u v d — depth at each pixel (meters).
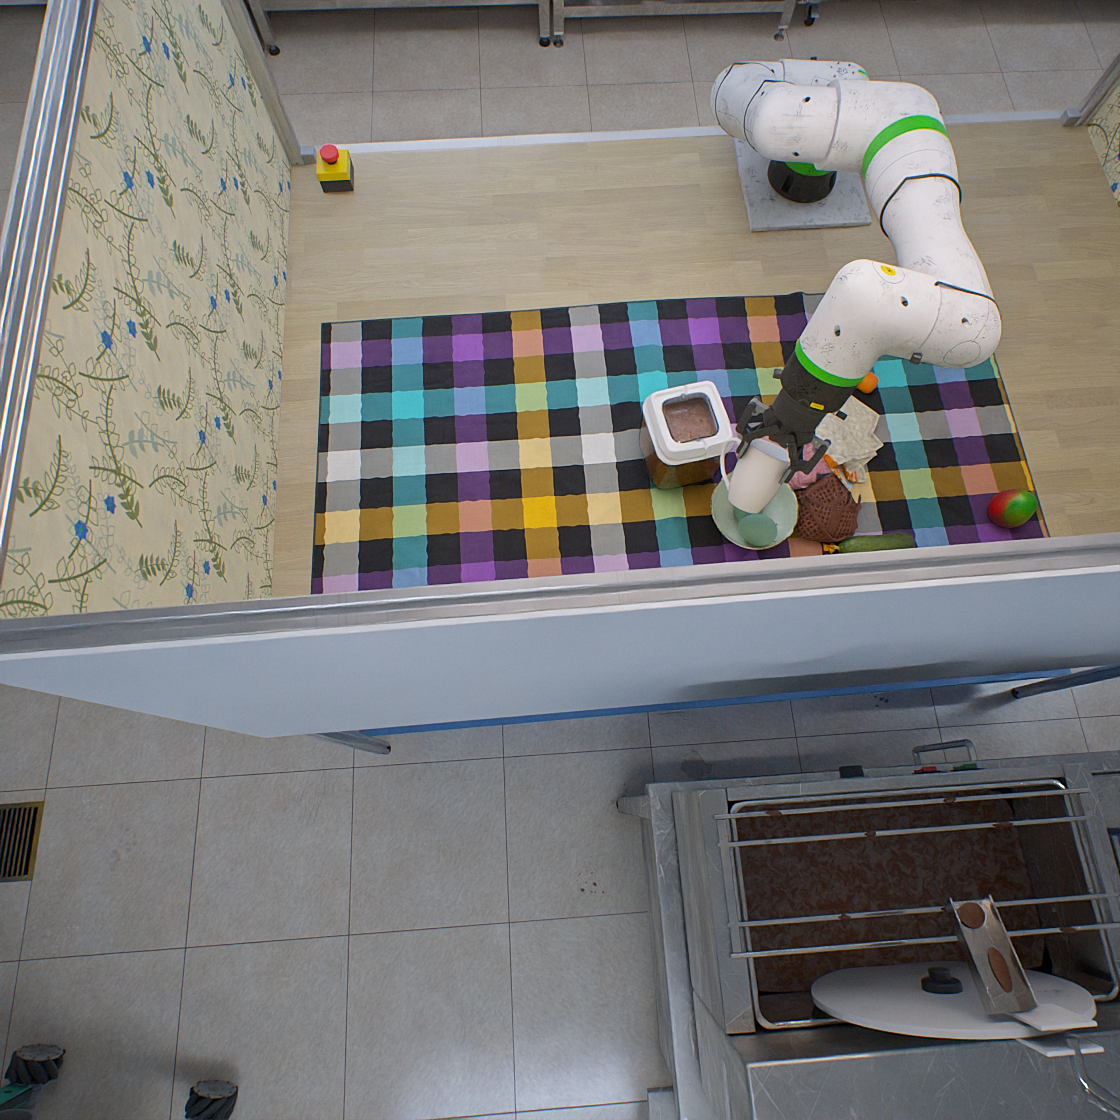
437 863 1.940
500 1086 1.784
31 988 1.829
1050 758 1.178
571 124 2.766
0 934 1.865
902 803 0.914
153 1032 1.804
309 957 1.863
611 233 1.606
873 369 1.509
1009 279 1.589
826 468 1.379
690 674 0.980
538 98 2.804
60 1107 1.751
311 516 1.381
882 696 2.105
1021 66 2.911
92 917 1.882
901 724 2.081
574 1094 1.782
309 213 1.606
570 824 1.977
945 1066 0.754
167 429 0.997
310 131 2.728
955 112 2.826
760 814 0.906
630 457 1.430
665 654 0.818
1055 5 3.026
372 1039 1.809
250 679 0.745
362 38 2.885
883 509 1.410
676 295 1.558
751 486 1.171
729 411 1.471
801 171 1.565
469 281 1.558
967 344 0.911
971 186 1.670
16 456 0.661
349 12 2.928
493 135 2.741
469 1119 1.761
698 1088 1.025
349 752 2.025
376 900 1.908
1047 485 1.434
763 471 1.154
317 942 1.874
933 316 0.888
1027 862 1.010
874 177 1.081
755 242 1.607
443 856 1.946
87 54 0.822
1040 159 1.700
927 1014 0.762
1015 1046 0.761
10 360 0.669
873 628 0.778
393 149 1.672
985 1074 0.753
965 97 2.852
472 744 2.038
